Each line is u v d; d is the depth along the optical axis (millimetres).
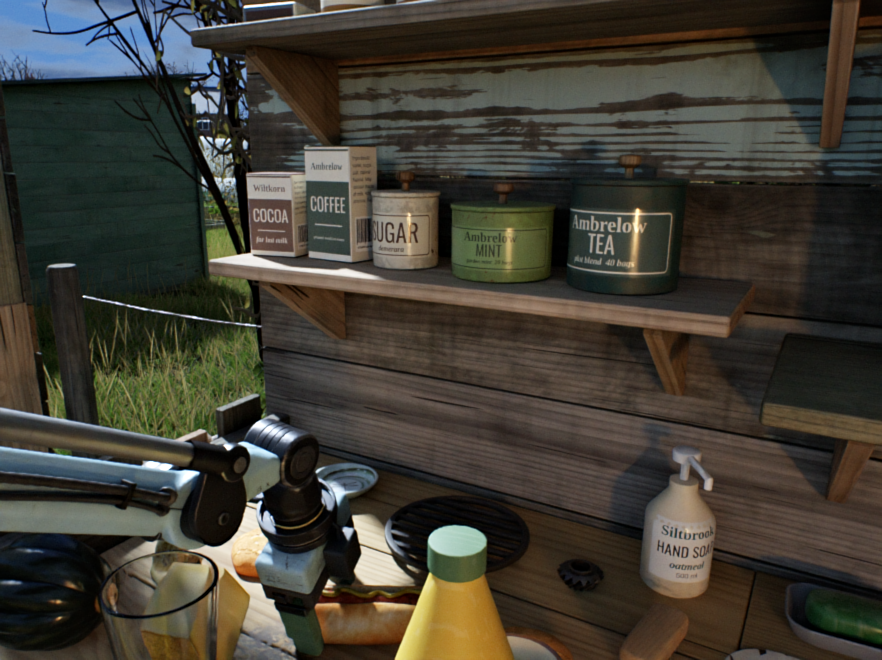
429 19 670
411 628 393
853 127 674
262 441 555
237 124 3470
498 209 715
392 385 1033
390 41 791
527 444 938
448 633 373
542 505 946
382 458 1074
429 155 916
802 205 709
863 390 556
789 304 735
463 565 369
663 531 747
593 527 904
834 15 539
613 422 868
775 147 712
